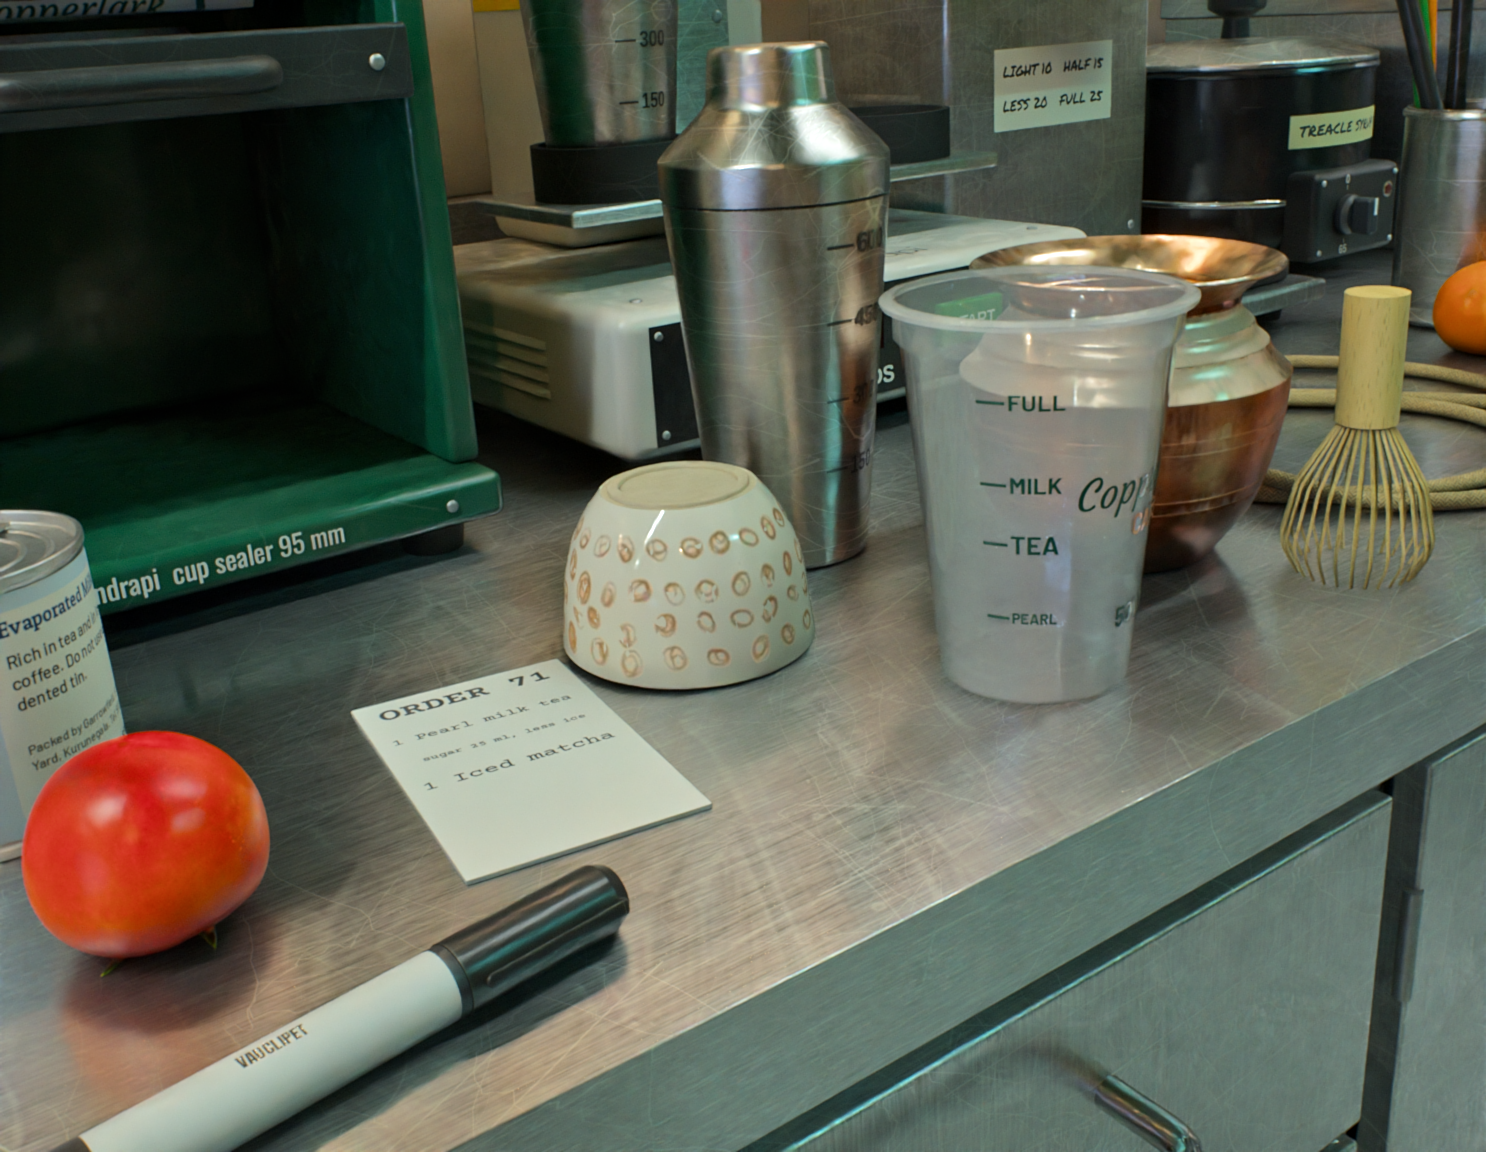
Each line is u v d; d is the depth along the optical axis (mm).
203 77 487
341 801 436
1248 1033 535
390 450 665
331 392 733
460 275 795
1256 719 453
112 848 346
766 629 498
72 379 728
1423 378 814
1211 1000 514
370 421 700
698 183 535
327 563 630
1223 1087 534
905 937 367
